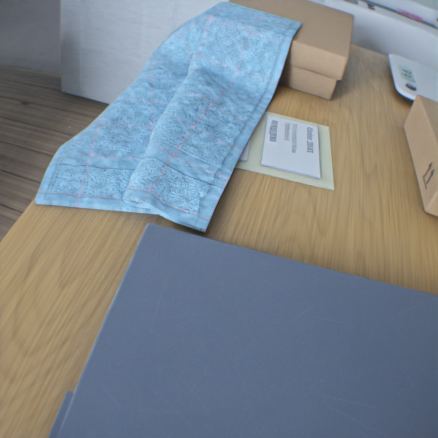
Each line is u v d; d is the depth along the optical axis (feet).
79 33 5.174
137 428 0.626
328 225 1.144
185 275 0.867
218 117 1.354
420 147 1.402
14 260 0.895
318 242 1.092
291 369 0.750
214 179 1.133
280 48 1.551
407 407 0.712
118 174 1.134
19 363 0.727
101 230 1.005
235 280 0.878
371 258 1.081
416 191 1.334
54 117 5.467
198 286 0.853
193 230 1.054
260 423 0.666
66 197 1.043
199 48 1.587
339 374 0.753
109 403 0.648
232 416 0.669
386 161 1.428
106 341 0.731
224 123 1.347
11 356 0.733
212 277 0.874
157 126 1.245
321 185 1.256
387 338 0.825
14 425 0.638
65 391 0.710
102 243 0.978
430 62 2.544
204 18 1.568
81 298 0.863
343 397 0.719
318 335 0.811
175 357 0.734
